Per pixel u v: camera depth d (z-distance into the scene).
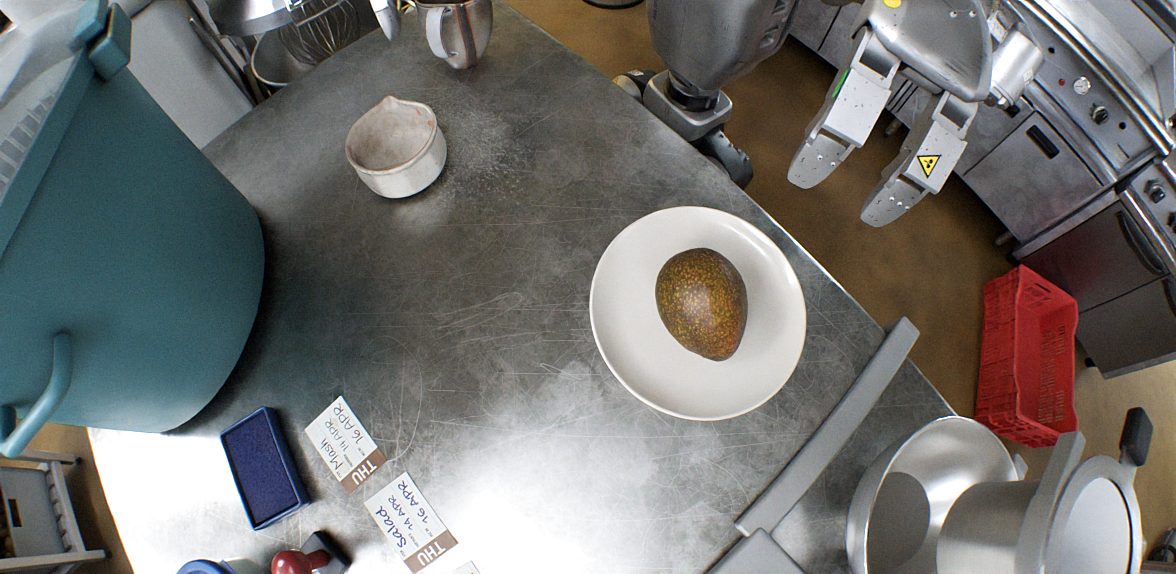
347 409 0.347
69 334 0.168
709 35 0.488
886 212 0.237
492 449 0.341
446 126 0.471
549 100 0.488
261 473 0.307
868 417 0.354
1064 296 1.161
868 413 0.356
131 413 0.246
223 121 0.635
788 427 0.352
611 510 0.325
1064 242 1.105
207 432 0.327
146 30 0.417
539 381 0.365
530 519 0.320
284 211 0.425
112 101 0.187
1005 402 1.055
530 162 0.453
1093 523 0.144
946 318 1.336
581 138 0.467
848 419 0.343
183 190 0.266
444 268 0.403
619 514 0.323
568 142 0.464
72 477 0.956
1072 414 0.990
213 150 0.462
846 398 0.352
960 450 0.299
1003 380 1.113
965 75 0.171
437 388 0.360
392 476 0.328
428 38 0.408
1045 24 0.796
